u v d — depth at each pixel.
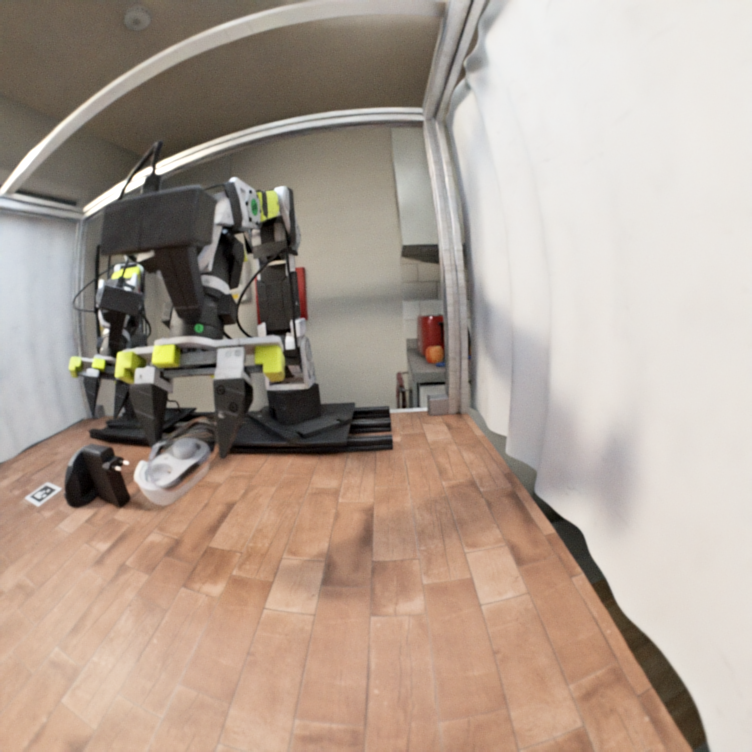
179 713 0.064
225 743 0.054
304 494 0.375
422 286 1.662
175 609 0.162
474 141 0.414
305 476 0.421
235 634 0.154
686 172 0.065
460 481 0.379
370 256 1.656
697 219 0.072
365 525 0.309
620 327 0.190
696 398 0.097
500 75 0.227
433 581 0.218
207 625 0.156
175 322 0.228
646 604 0.095
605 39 0.057
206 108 1.072
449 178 0.529
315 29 0.632
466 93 0.373
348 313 1.730
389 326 1.729
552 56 0.126
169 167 0.522
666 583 0.086
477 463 0.420
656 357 0.140
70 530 0.208
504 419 0.498
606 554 0.171
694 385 0.099
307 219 1.632
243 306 1.763
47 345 0.512
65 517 0.227
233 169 1.575
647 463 0.144
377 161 1.526
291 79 1.016
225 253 0.259
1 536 0.122
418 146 1.212
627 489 0.164
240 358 0.235
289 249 0.457
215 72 0.776
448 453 0.462
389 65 0.960
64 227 0.503
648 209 0.115
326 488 0.389
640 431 0.158
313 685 0.116
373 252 1.650
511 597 0.180
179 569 0.215
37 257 0.417
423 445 0.500
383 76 1.067
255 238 0.444
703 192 0.060
